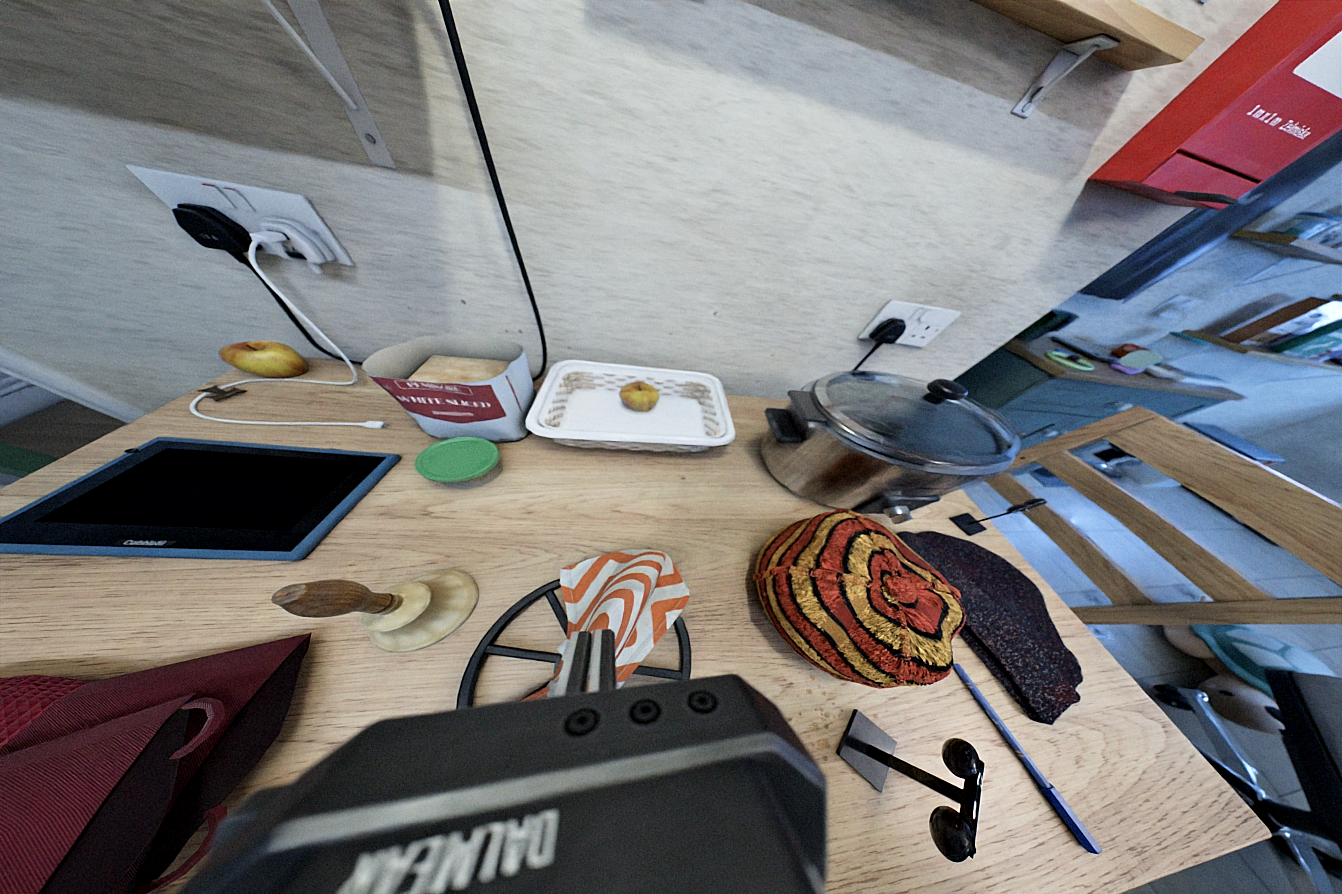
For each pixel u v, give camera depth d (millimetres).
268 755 207
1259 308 1155
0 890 130
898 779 255
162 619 245
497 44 256
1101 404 1070
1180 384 1014
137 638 235
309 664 242
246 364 416
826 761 255
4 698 188
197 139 293
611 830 52
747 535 401
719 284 454
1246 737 962
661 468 458
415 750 62
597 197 352
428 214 357
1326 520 391
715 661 292
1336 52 254
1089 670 352
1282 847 667
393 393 334
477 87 275
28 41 242
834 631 231
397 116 288
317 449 368
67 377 526
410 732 67
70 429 995
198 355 509
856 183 355
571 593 299
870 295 485
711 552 374
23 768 155
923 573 260
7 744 175
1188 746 313
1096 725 312
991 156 340
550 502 384
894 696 298
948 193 369
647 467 455
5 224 342
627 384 520
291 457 354
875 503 398
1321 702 630
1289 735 662
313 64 259
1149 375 1027
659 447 462
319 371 476
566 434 391
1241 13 264
